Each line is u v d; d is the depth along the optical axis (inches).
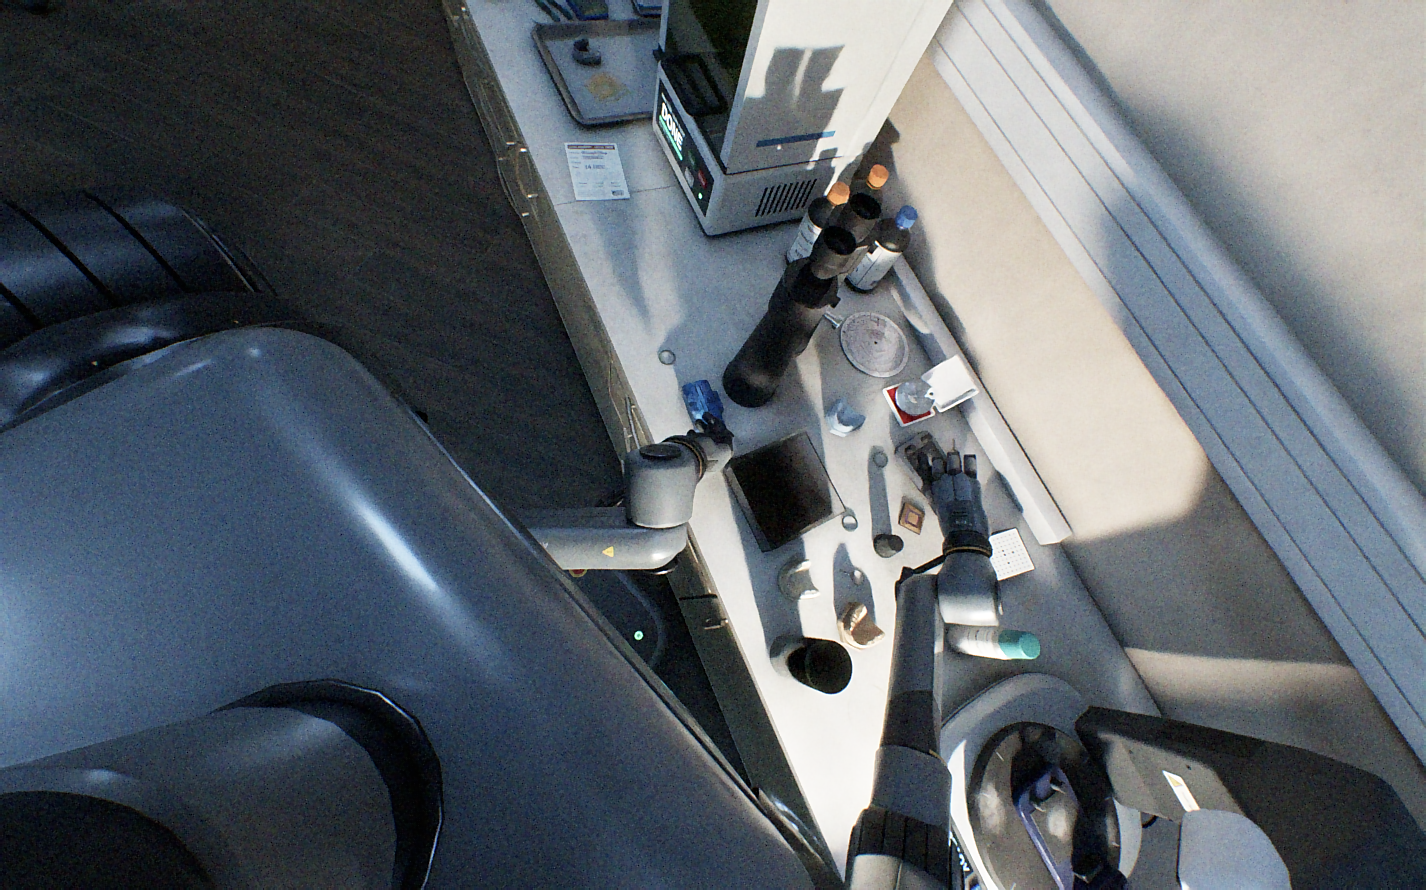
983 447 36.55
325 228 64.05
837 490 32.70
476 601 5.25
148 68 65.71
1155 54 22.47
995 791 25.55
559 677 5.25
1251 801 19.28
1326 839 16.79
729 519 30.30
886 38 27.01
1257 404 21.66
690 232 37.04
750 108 27.48
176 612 4.56
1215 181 22.10
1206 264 21.71
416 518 5.41
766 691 27.49
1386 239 18.50
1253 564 25.63
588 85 39.35
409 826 4.15
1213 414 23.19
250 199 63.00
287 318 7.57
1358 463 19.58
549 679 5.18
